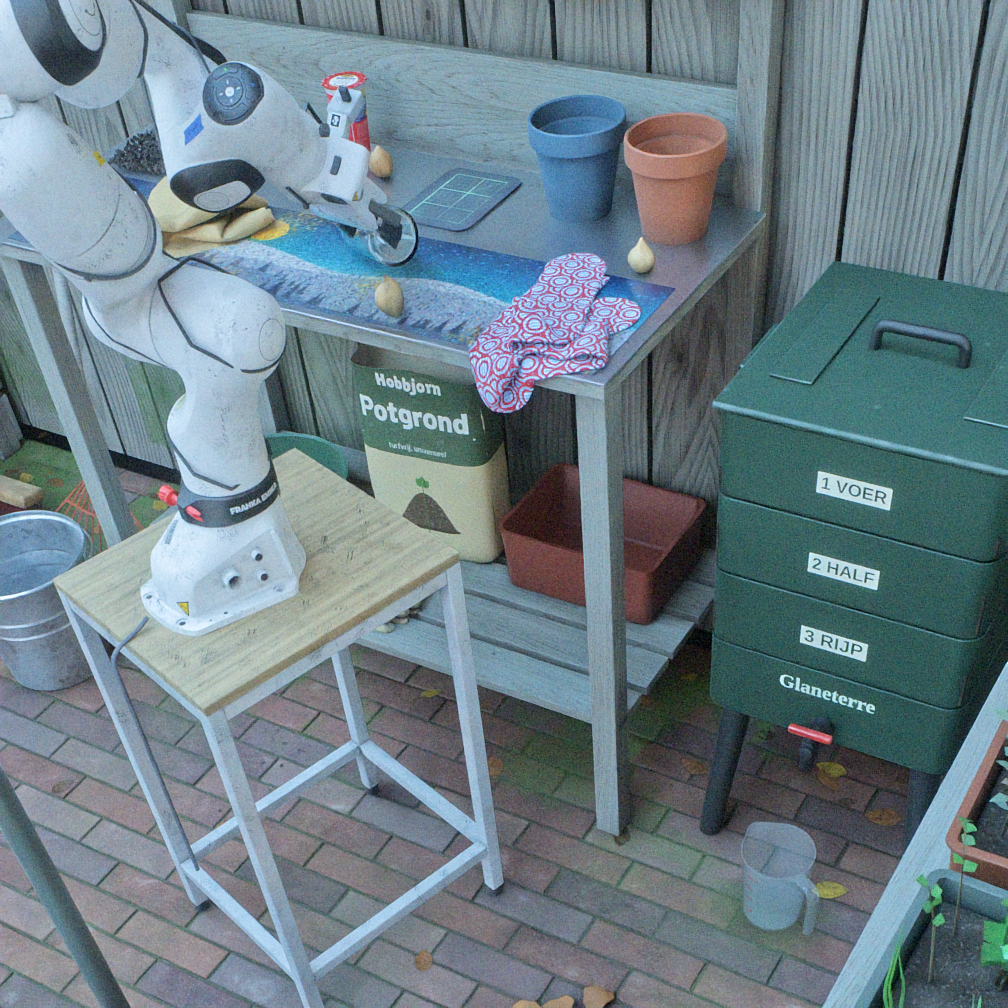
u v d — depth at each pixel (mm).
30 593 2509
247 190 1585
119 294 1384
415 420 2261
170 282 1459
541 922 2261
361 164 1607
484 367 1726
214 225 1969
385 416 2280
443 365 2288
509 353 1707
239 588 1687
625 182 2008
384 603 1721
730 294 2033
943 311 1806
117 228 1322
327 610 1707
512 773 2482
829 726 2006
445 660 2296
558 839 2373
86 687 2728
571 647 2291
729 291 2030
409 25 2044
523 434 2504
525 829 2400
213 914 2330
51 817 2507
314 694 2661
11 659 2668
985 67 1690
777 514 1792
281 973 2244
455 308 1813
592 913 2268
